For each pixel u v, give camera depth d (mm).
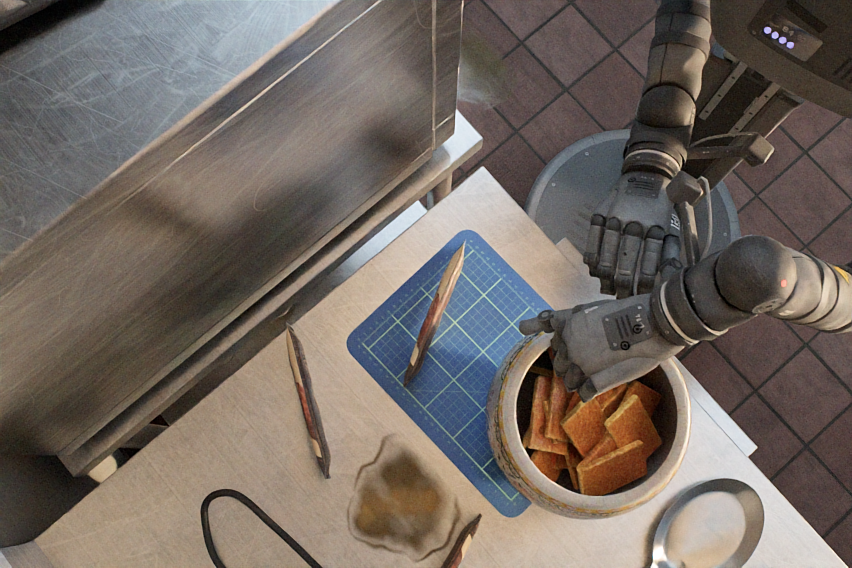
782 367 1993
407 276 1130
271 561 1065
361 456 1088
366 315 1120
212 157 785
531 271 1131
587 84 2116
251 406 1099
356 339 1111
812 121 2100
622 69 2123
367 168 1112
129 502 1078
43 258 717
